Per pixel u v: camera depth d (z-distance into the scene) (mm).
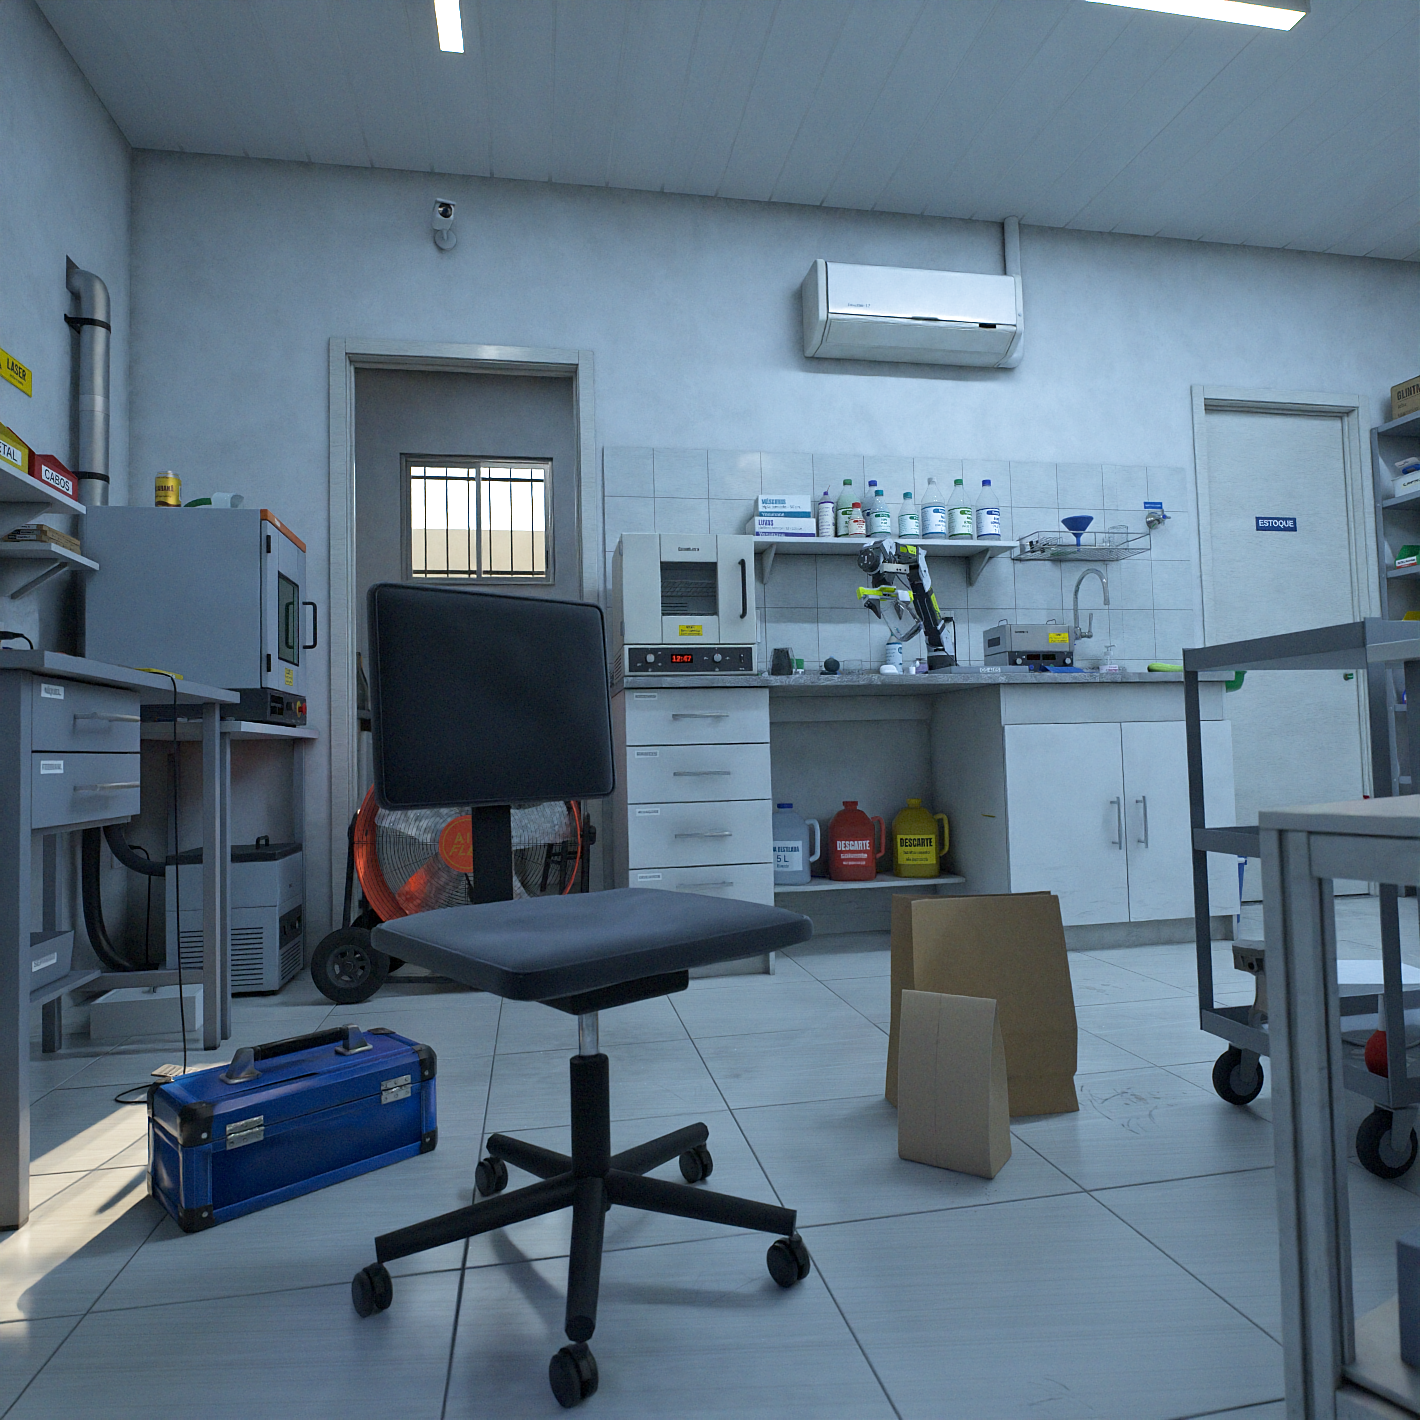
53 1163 1580
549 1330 1089
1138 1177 1434
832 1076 1920
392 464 4913
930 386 3607
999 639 3234
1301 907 776
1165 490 3766
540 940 1055
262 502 3133
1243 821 3842
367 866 2787
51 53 2585
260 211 3178
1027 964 1734
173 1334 1095
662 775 2757
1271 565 3928
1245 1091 1699
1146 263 3815
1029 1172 1462
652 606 2889
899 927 1774
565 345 3351
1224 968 2737
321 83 2840
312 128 3042
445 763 1338
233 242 3156
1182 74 2893
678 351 3427
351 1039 1601
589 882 3260
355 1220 1363
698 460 3410
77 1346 1075
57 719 1493
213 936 2209
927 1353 1030
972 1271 1190
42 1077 2026
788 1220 1159
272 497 3139
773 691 3085
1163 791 3062
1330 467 4009
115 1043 2268
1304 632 1504
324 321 3199
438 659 1361
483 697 1403
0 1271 1240
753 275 3496
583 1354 955
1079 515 3489
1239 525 3909
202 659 2532
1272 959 797
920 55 2790
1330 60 2842
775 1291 1157
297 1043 1538
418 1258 1254
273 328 3167
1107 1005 2389
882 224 3604
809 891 3417
